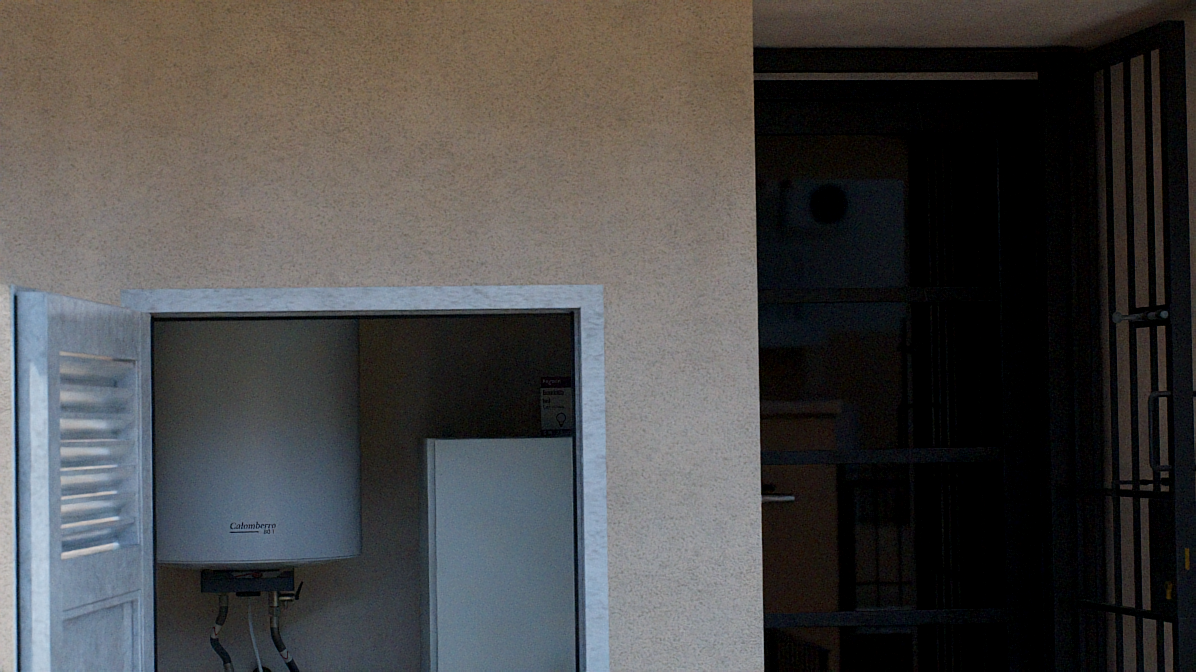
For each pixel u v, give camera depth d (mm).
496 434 5878
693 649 4699
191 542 5363
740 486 4717
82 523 4599
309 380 5409
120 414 4374
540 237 4696
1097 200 6152
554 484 5401
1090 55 5759
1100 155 6125
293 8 4666
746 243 4733
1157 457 5464
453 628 5370
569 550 5399
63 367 4037
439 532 5374
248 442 5356
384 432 5853
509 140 4696
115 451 4384
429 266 4674
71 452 4077
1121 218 5976
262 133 4653
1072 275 5923
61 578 3922
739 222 4733
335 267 4658
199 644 5797
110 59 4630
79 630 4092
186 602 5797
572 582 5398
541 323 5896
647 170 4719
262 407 5364
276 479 5367
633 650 4688
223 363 5360
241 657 5805
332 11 4672
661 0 4732
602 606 4685
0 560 4582
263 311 4654
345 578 5834
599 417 4696
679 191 4724
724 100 4738
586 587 4683
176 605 5795
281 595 5639
